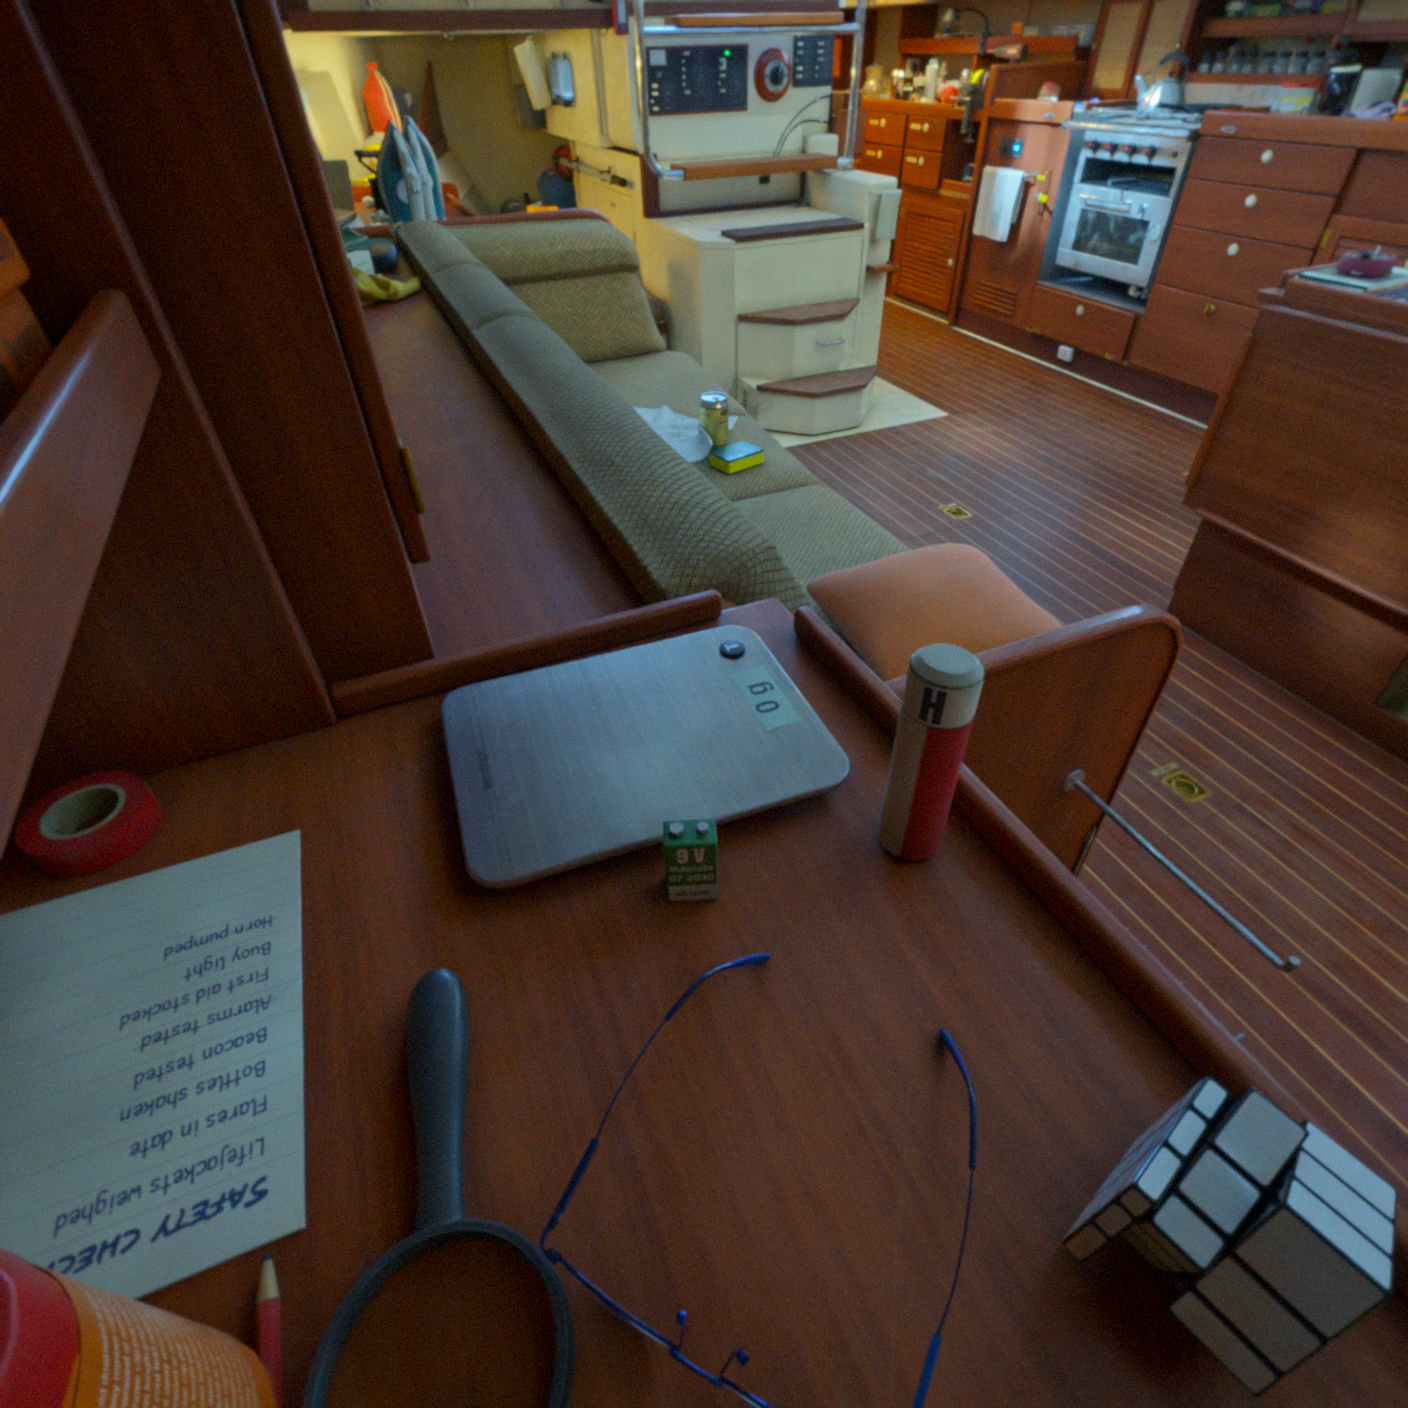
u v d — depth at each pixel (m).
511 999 0.362
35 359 0.302
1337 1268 0.218
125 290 0.343
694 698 0.497
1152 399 3.116
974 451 2.806
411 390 1.137
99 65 0.327
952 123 3.726
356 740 0.500
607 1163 0.308
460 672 0.531
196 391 0.384
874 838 0.430
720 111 3.045
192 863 0.425
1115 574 2.147
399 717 0.517
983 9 4.170
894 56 4.740
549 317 2.219
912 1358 0.261
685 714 0.486
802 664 0.552
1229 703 1.726
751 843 0.429
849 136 3.063
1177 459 2.716
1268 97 2.927
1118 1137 0.311
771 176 3.247
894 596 1.104
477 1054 0.342
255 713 0.484
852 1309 0.271
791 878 0.411
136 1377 0.197
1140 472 2.643
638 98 2.913
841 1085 0.329
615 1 2.679
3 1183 0.306
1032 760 0.983
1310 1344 0.223
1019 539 2.308
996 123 3.441
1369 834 1.439
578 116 3.347
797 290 2.936
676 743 0.466
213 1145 0.314
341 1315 0.261
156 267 0.372
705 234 2.858
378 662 0.539
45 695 0.175
